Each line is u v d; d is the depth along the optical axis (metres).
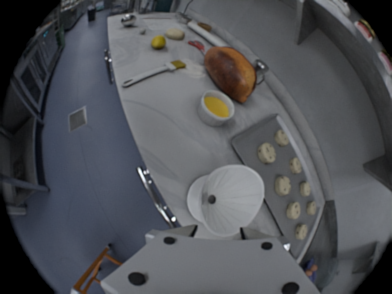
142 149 0.239
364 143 0.255
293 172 0.393
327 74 0.314
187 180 0.254
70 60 0.917
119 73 0.270
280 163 0.387
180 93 0.323
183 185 0.247
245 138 0.353
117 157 0.968
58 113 0.752
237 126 0.361
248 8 0.386
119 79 0.265
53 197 0.535
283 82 0.522
